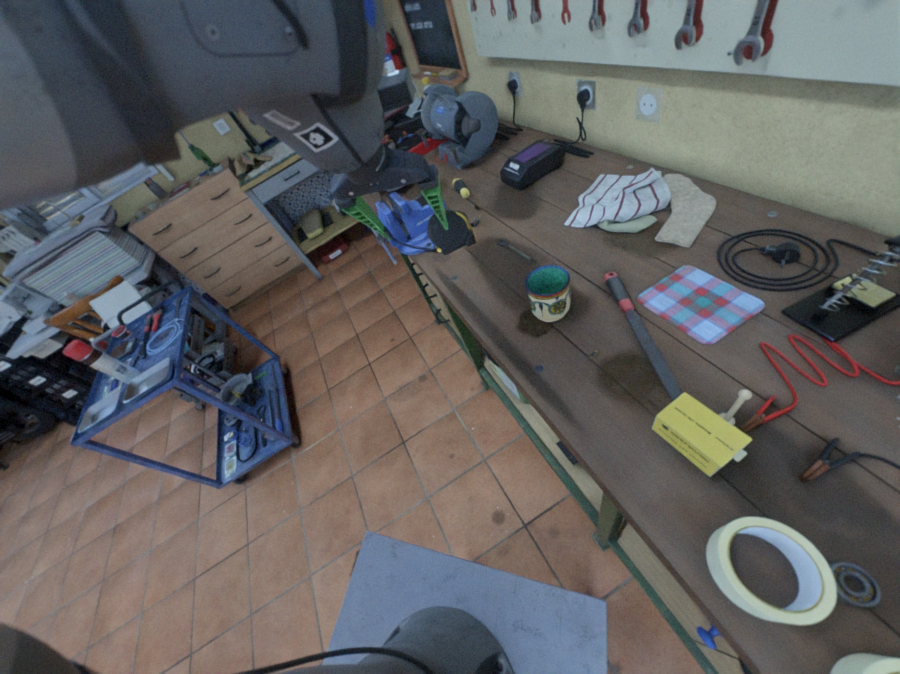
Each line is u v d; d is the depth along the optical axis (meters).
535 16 0.907
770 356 0.516
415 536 1.385
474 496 1.402
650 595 0.919
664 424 0.450
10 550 2.159
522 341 0.694
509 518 1.309
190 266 2.627
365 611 0.569
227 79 0.169
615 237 0.779
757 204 0.700
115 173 0.174
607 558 1.137
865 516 0.383
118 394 1.325
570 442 0.544
